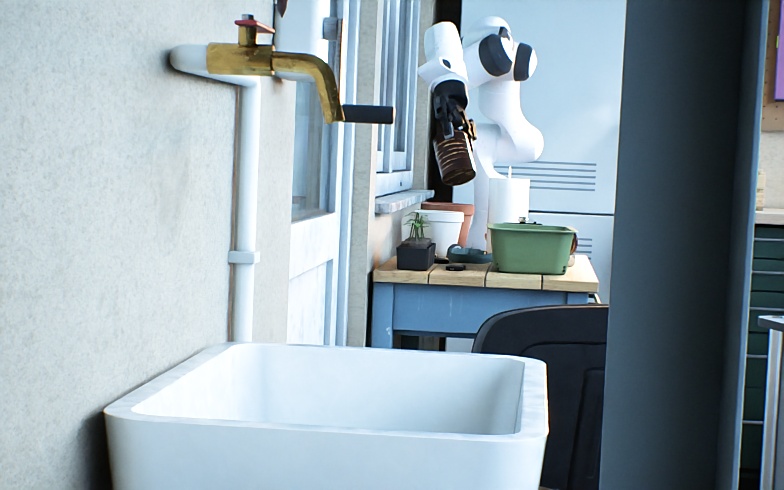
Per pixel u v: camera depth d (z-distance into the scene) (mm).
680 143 431
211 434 1171
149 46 1357
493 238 3302
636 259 435
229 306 1773
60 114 1116
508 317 2323
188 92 1514
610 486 440
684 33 429
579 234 4686
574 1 4636
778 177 5031
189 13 1502
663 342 436
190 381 1428
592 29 4637
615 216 434
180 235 1511
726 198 431
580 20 4638
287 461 1169
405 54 4551
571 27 4642
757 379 4590
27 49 1039
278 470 1171
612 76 4642
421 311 3242
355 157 3183
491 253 3563
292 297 2663
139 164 1343
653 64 430
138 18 1316
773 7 4975
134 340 1356
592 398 2391
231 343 1645
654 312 435
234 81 1637
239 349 1638
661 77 430
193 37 1524
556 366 2362
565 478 2421
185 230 1531
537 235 3278
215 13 1619
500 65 3536
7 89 1004
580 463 2418
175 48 1404
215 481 1178
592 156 4665
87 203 1194
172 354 1503
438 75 3463
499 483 1160
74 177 1157
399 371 1636
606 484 440
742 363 401
